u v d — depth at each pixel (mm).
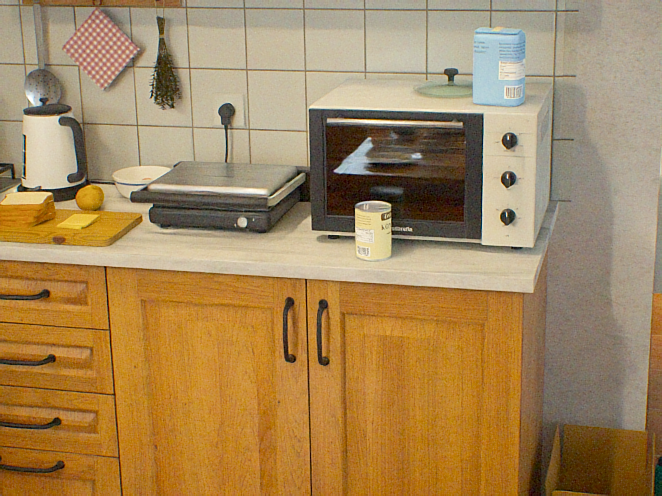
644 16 2903
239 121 3199
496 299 2571
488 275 2545
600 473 3193
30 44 3291
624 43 2931
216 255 2706
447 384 2653
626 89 2959
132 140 3298
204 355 2775
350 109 2672
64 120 3106
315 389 2731
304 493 2811
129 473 2909
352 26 3068
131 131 3291
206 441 2836
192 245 2779
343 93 2828
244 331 2734
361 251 2649
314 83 3133
